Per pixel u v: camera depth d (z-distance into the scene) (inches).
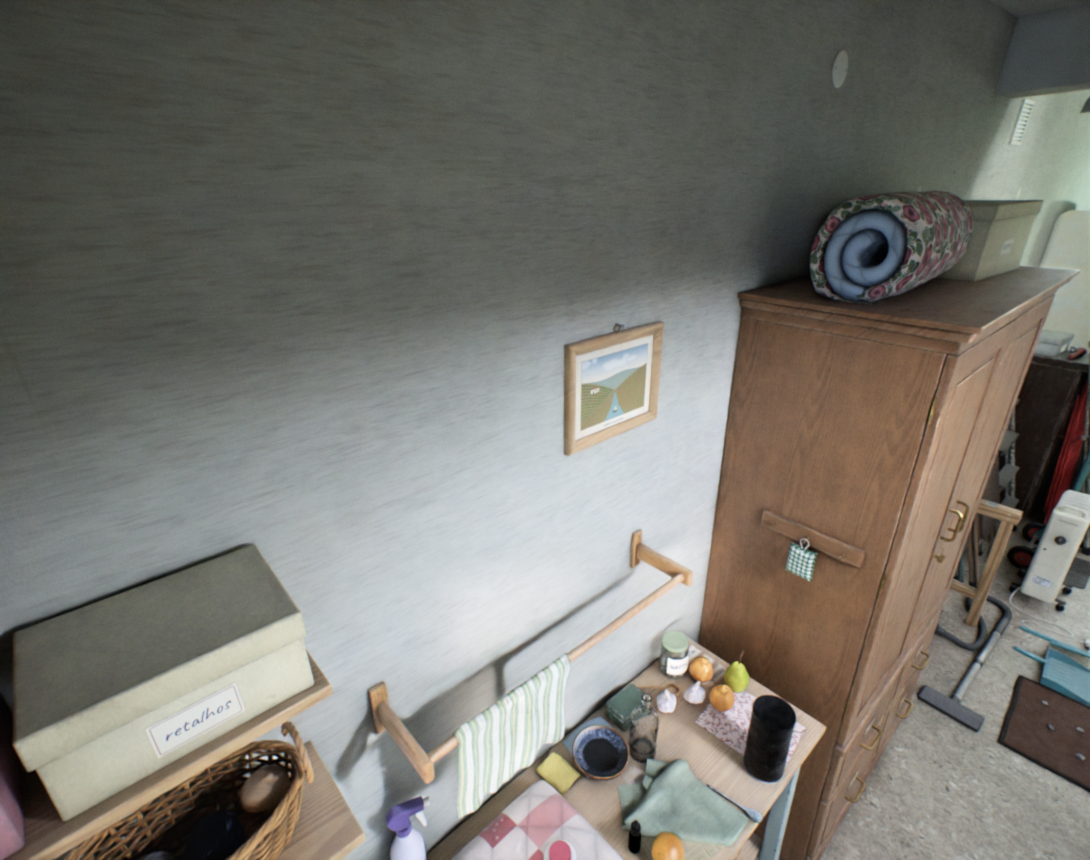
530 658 53.38
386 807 45.99
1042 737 96.51
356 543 36.58
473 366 38.72
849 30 58.31
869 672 63.66
